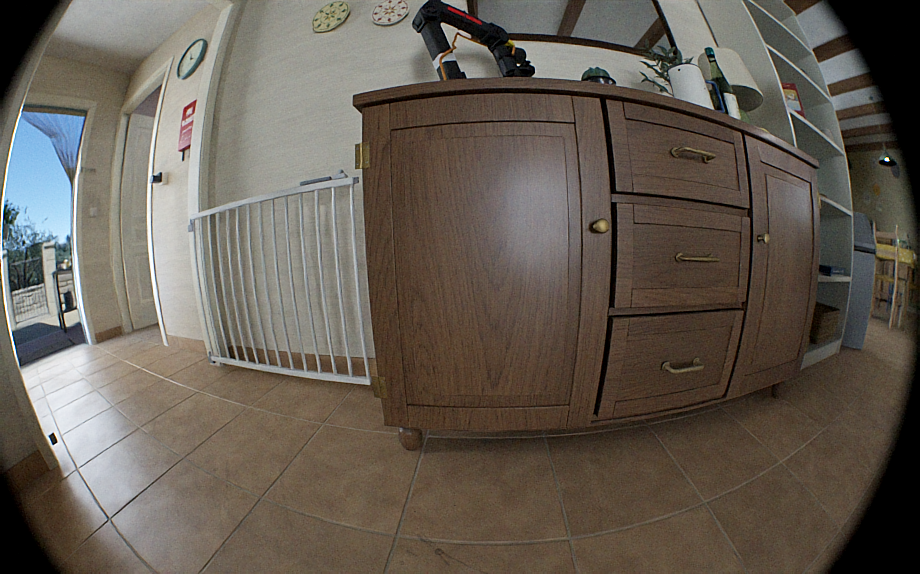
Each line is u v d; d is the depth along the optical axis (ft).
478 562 1.147
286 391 3.160
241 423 2.381
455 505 1.614
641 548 0.964
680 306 1.658
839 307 1.591
